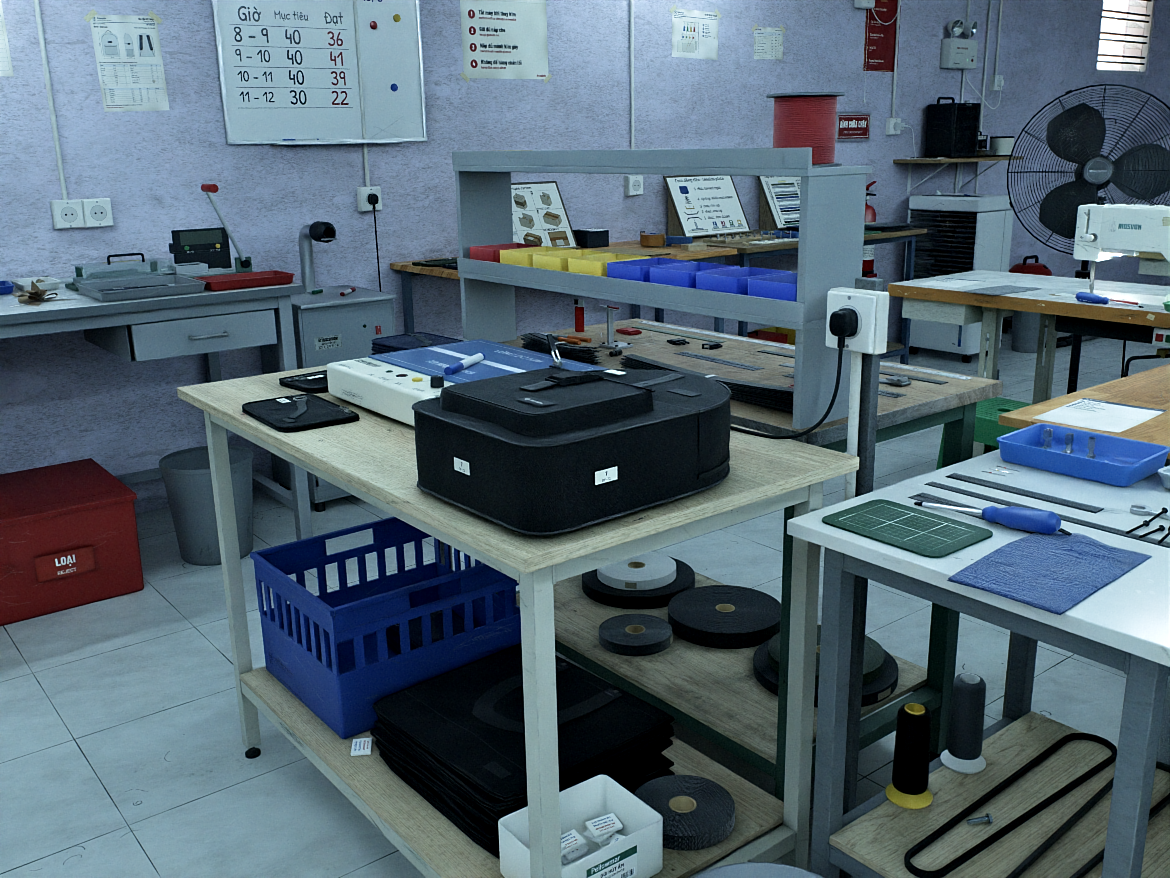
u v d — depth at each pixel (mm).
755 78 5274
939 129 6051
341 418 1770
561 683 1940
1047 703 2419
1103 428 1807
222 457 2089
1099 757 1673
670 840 1627
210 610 2990
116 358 3658
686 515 1335
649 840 1548
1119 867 1157
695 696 2119
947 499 1470
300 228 3974
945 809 1551
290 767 2225
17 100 3324
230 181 3780
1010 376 5700
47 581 2961
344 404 1908
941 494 1493
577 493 1235
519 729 1776
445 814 1712
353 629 1915
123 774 2211
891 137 6020
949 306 3505
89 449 3661
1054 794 1567
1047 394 3753
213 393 2014
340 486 1631
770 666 2183
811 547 1565
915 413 1835
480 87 4329
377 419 1799
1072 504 1438
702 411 1342
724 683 2168
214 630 2866
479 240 2394
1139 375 2200
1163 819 1519
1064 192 3917
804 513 1553
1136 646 1062
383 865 1916
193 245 3422
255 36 3728
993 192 6758
